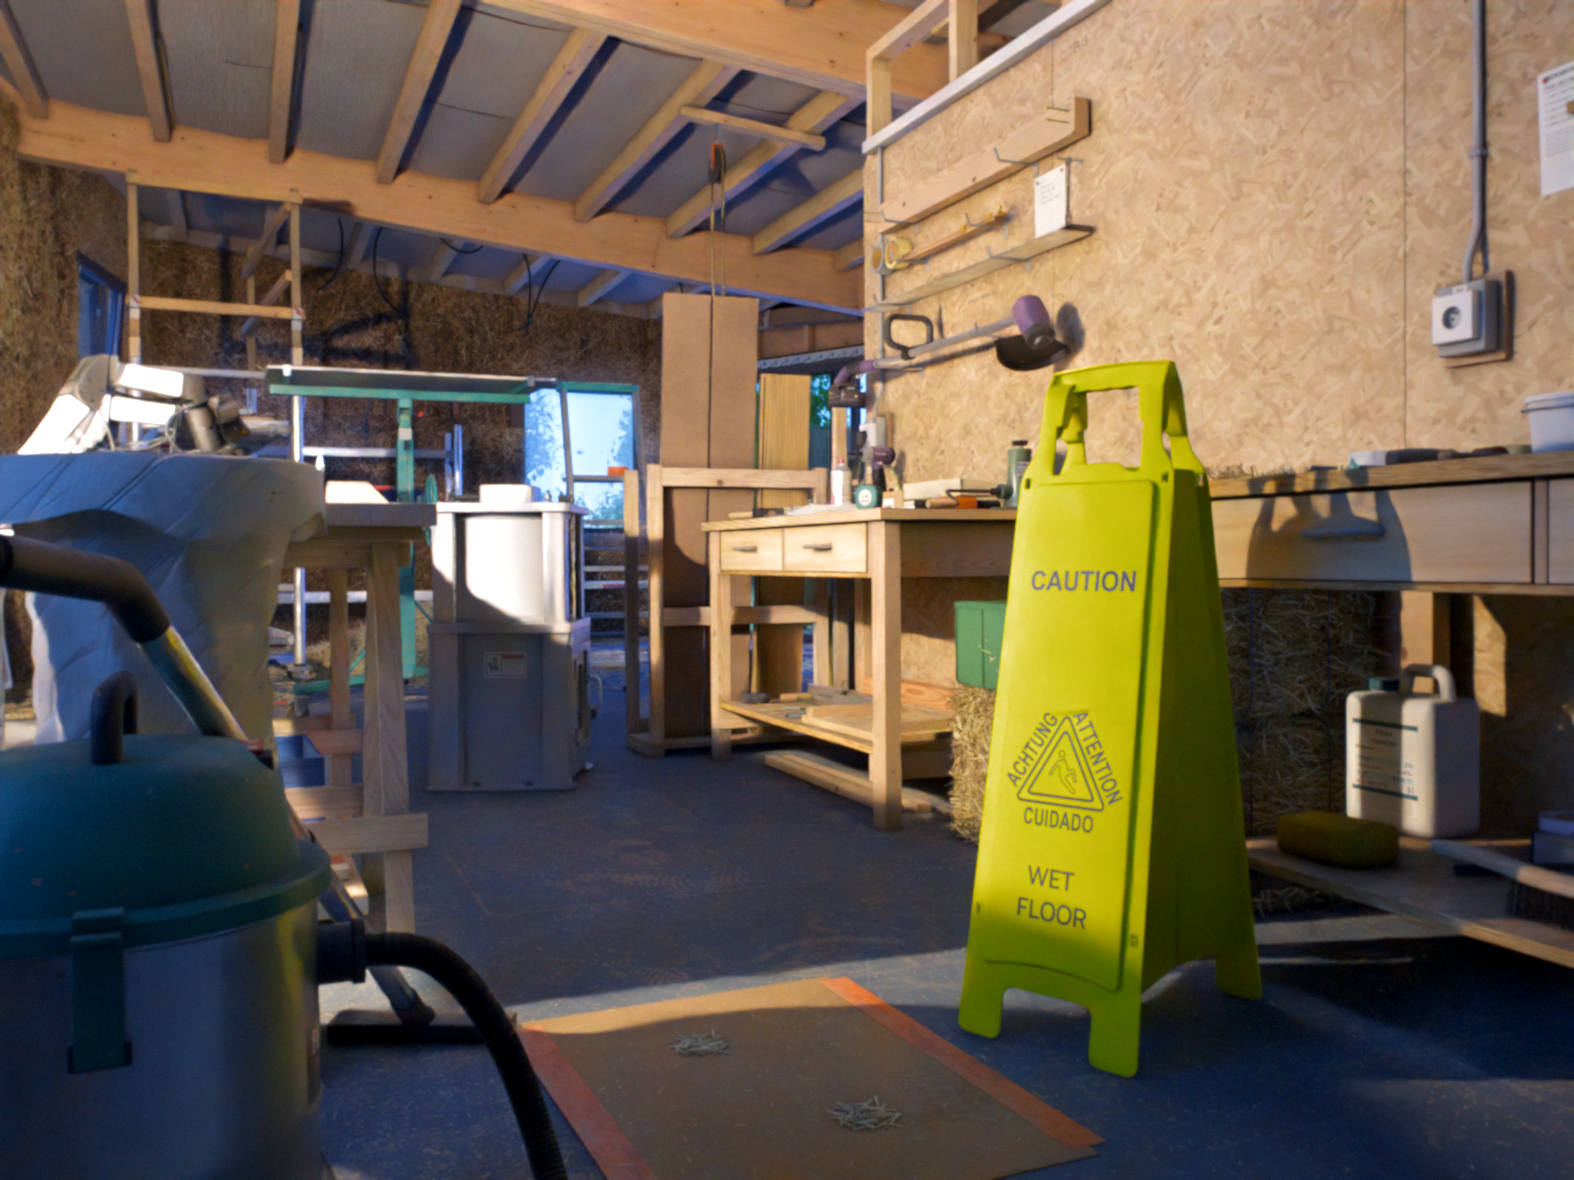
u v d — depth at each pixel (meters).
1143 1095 1.655
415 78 6.158
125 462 1.552
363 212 7.831
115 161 7.328
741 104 6.428
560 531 3.880
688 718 4.642
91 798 1.034
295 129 7.364
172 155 7.437
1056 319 3.622
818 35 5.143
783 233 8.271
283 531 1.670
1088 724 1.825
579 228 8.328
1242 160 2.944
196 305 6.183
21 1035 0.991
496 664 3.942
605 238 8.392
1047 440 1.958
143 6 5.614
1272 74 2.855
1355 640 2.557
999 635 3.028
